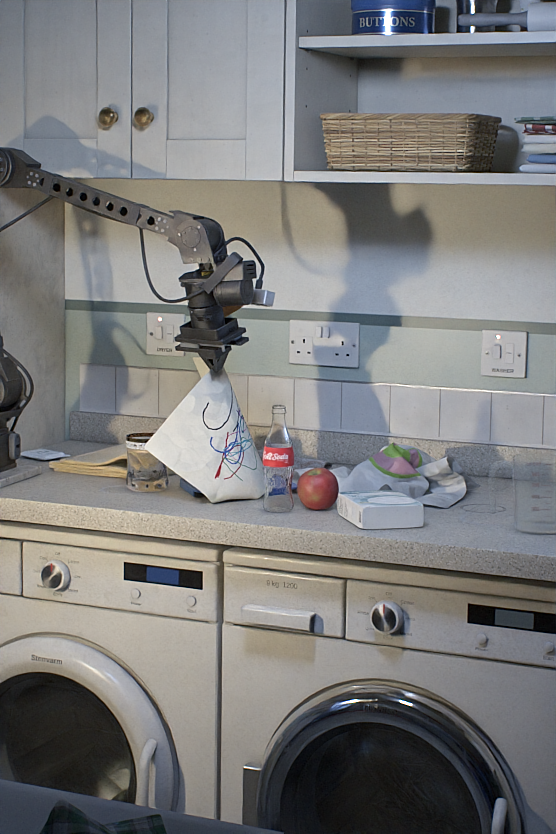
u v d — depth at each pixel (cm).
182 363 342.4
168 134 303.5
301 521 273.1
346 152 294.2
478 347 316.0
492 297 313.7
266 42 292.6
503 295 312.8
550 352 310.4
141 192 341.5
